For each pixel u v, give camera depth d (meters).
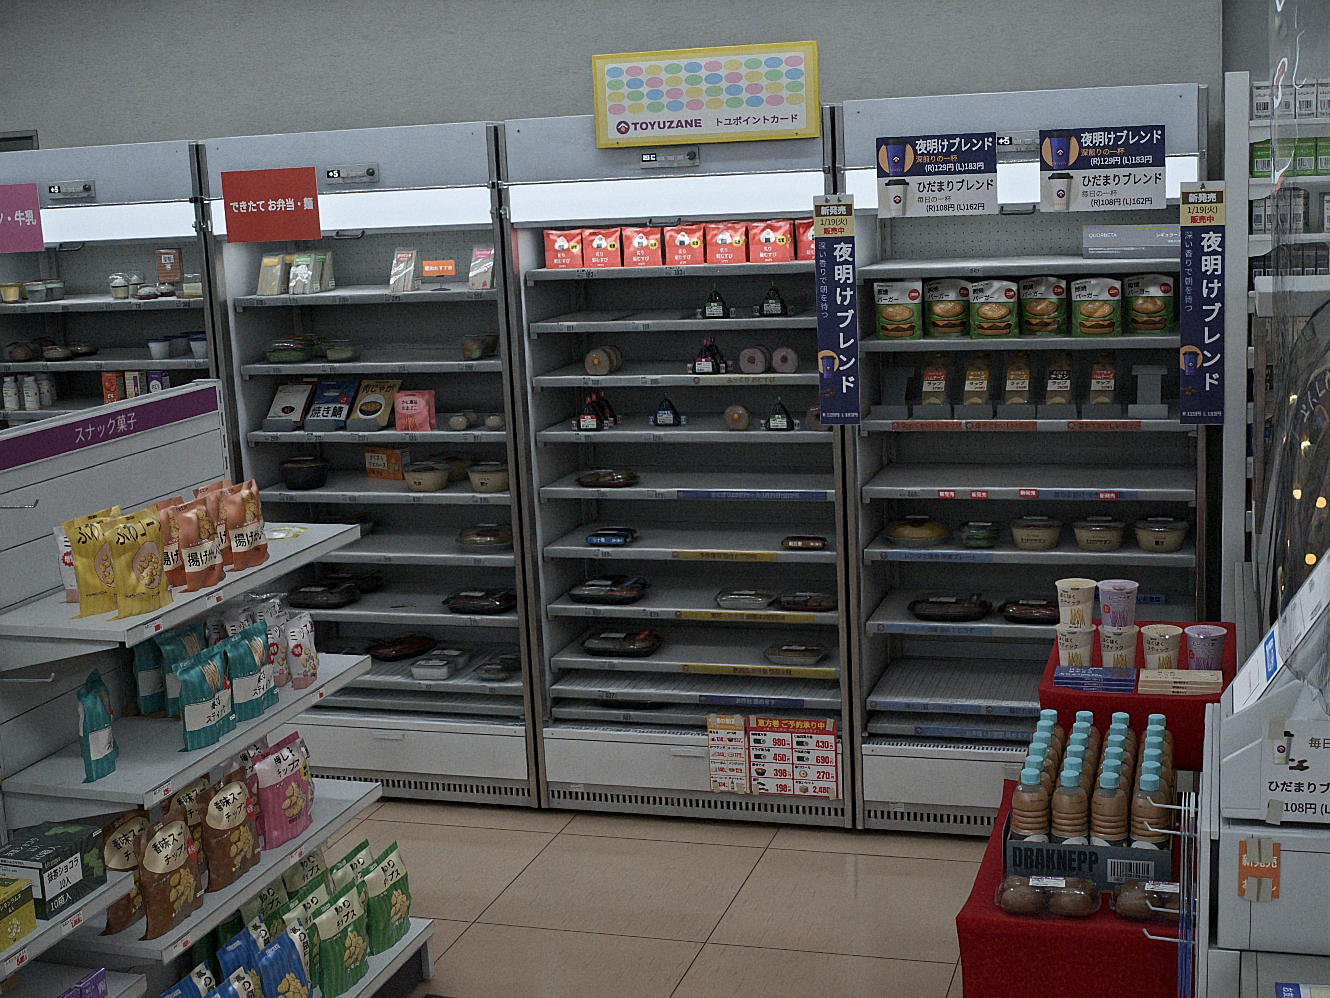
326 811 3.862
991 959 2.914
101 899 3.078
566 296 5.212
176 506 3.329
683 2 5.298
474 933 4.333
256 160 4.975
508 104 5.521
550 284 5.087
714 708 5.041
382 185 4.877
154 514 3.262
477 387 5.443
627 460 5.345
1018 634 4.679
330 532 3.847
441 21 5.533
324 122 5.715
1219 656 3.543
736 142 4.565
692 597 5.085
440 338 5.447
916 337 4.646
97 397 5.735
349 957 3.718
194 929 3.290
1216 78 4.900
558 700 5.181
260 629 3.619
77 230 5.191
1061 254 4.855
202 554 3.349
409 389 5.511
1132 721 3.417
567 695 5.074
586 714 5.075
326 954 3.663
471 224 4.824
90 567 3.177
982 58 5.076
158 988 3.728
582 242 5.250
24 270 5.679
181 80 5.837
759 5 5.233
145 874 3.217
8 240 5.232
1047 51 5.019
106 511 3.253
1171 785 3.202
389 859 3.953
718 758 4.906
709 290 5.168
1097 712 3.433
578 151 4.693
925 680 4.968
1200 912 2.276
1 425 5.580
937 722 4.815
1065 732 3.463
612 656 5.078
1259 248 4.223
